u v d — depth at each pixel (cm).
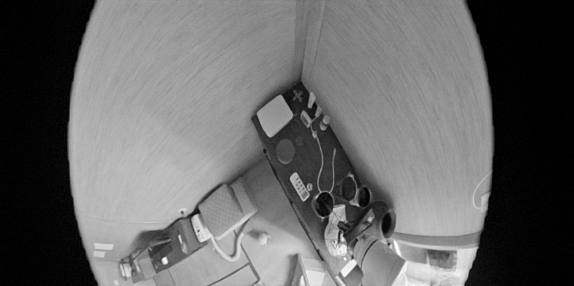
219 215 127.1
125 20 10.0
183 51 34.7
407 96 32.0
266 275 147.0
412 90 28.9
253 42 53.9
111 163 24.6
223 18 37.2
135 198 50.9
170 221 116.4
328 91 79.3
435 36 12.4
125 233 52.3
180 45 32.4
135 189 47.9
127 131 29.5
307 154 89.8
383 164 57.5
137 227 67.3
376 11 28.5
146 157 46.2
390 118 43.9
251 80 71.0
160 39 25.0
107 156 21.1
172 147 59.2
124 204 42.0
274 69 76.6
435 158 24.9
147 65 25.9
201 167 95.3
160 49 27.0
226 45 46.3
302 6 52.2
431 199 28.5
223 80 57.9
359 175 84.3
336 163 87.8
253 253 155.2
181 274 137.7
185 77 42.1
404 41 24.5
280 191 175.5
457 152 13.4
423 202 33.8
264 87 83.0
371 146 62.5
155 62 28.0
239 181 163.8
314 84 90.2
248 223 162.3
